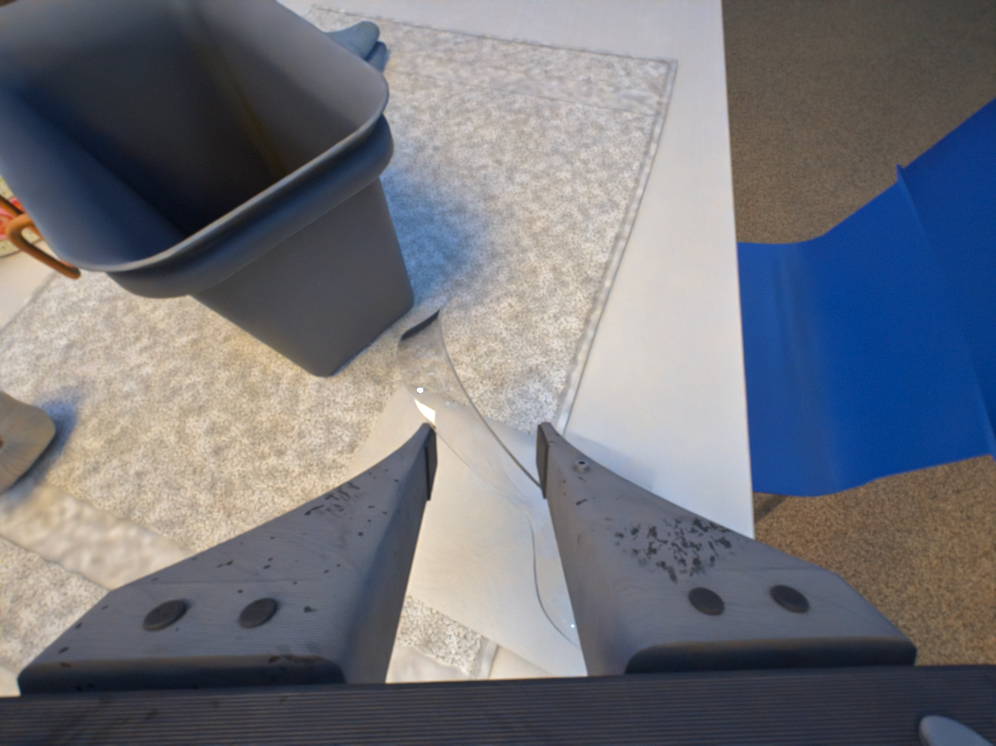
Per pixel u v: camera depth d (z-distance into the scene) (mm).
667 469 234
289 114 221
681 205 315
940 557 858
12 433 230
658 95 365
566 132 351
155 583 60
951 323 422
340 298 220
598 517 79
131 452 250
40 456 252
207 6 217
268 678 51
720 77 377
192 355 276
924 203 468
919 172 476
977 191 418
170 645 50
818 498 917
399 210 322
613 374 260
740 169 1345
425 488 117
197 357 276
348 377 264
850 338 531
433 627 204
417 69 399
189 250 136
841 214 1247
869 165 1324
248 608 55
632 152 337
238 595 58
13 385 274
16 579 223
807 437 526
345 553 67
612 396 254
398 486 91
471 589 208
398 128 364
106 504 238
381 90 158
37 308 300
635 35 411
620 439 242
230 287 164
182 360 275
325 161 145
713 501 226
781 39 1625
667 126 353
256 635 52
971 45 1551
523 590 207
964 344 406
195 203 288
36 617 215
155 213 234
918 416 430
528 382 256
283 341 208
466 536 219
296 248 174
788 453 521
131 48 225
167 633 52
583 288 283
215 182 288
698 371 258
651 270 291
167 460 247
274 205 148
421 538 219
